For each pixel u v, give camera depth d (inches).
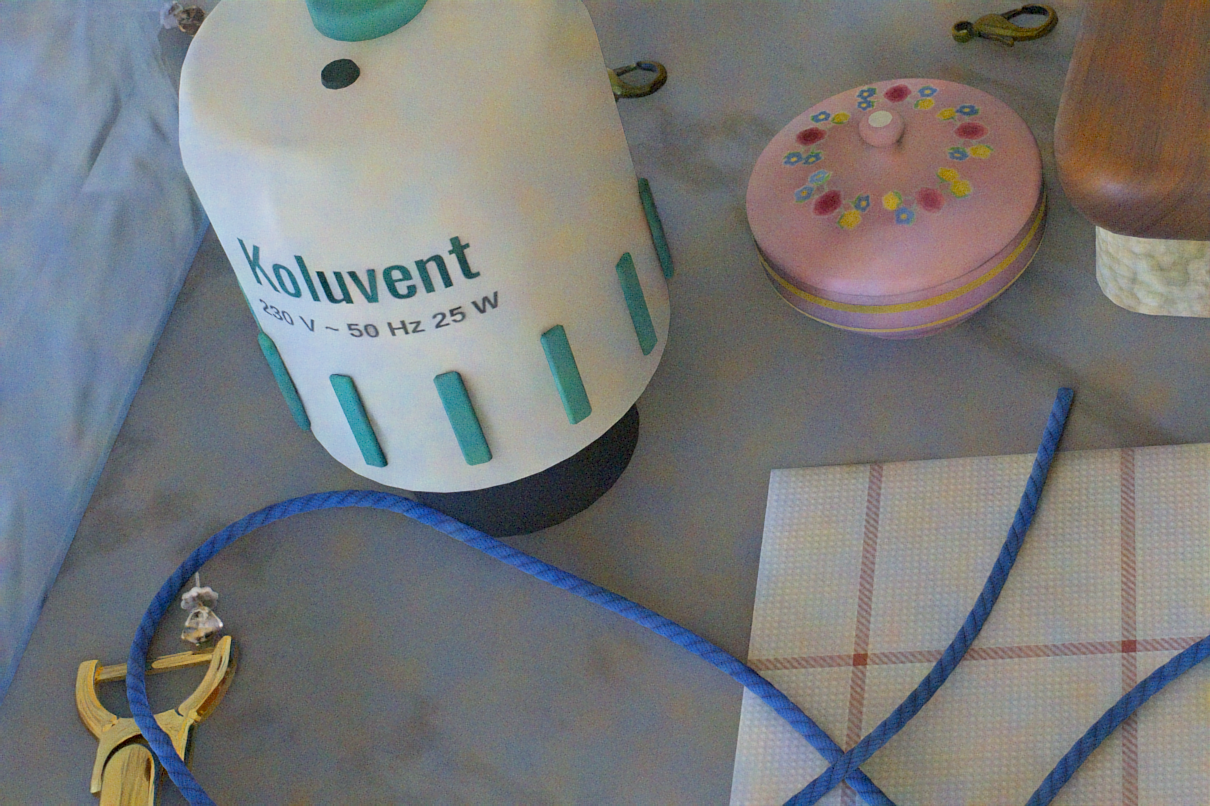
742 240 20.10
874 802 16.02
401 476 17.13
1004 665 16.82
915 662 16.92
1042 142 20.49
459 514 18.10
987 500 17.84
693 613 17.47
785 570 17.62
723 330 19.41
